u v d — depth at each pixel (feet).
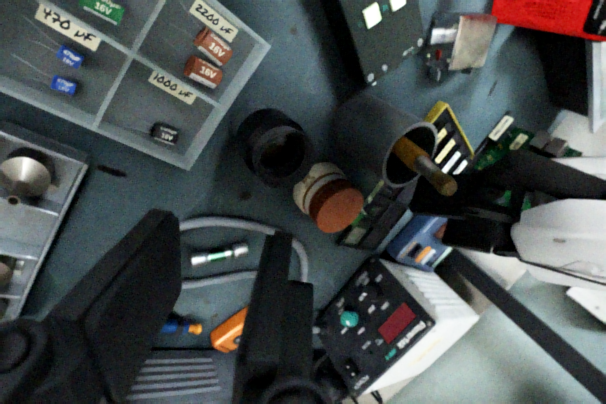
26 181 0.486
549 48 1.026
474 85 1.020
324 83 0.748
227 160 0.748
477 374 1.589
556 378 1.337
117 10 0.446
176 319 0.974
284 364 0.173
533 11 0.756
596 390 1.070
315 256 1.158
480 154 1.275
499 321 1.599
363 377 1.170
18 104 0.480
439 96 0.968
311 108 0.773
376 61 0.680
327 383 1.240
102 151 0.596
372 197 1.078
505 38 0.956
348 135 0.773
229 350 1.141
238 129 0.607
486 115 1.162
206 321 1.085
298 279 1.197
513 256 0.692
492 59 0.986
